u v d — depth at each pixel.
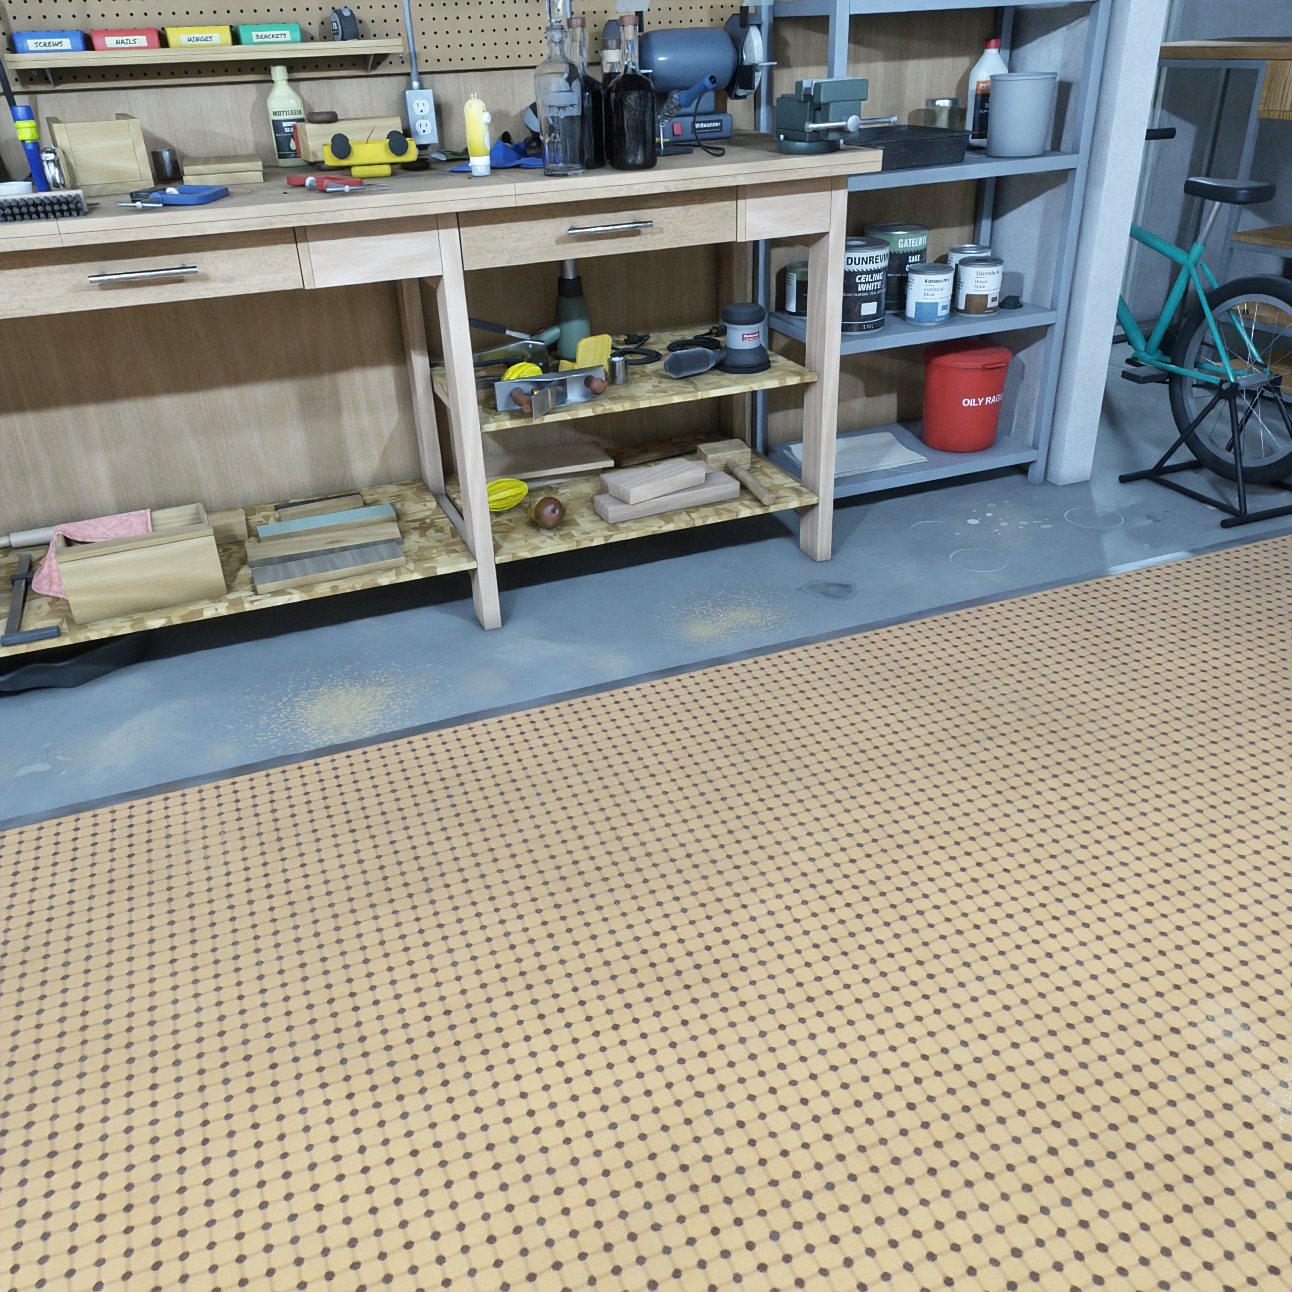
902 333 2.769
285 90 2.342
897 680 2.236
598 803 1.924
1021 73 2.746
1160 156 4.308
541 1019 1.514
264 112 2.417
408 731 2.145
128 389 2.552
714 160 2.228
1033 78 2.620
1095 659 2.278
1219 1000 1.500
